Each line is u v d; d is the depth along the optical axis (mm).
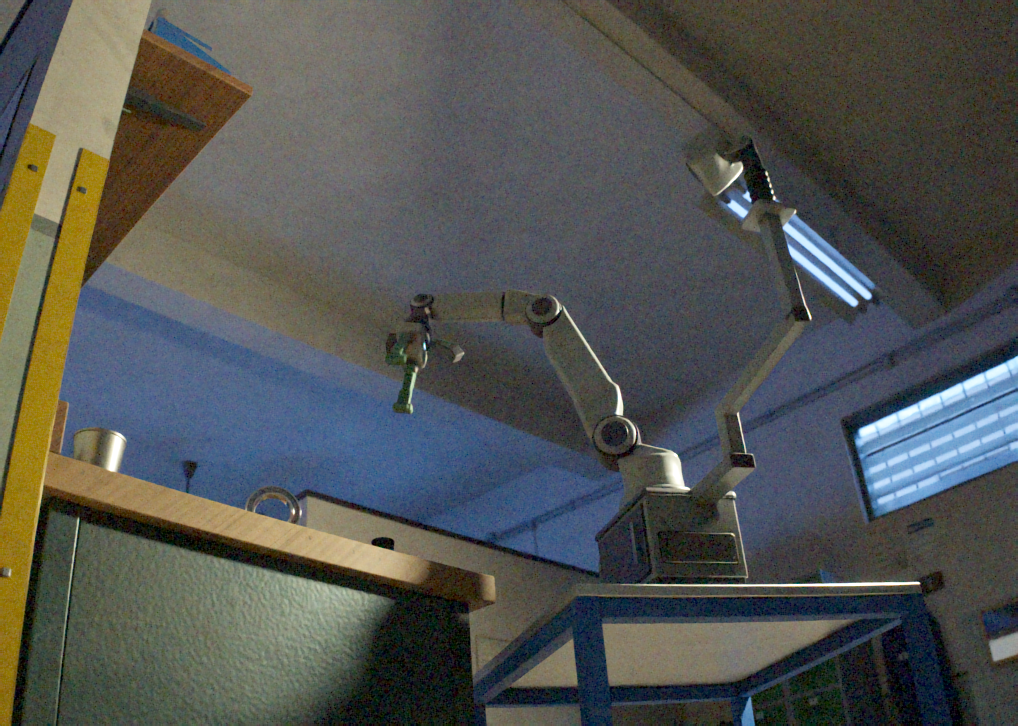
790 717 4370
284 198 4309
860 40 3683
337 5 3417
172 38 1549
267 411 5981
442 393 5393
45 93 1199
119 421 5980
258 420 6074
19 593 907
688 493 1445
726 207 3573
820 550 5073
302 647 1206
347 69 3689
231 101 1603
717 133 1345
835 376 5380
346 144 4047
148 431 6117
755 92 3921
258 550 1217
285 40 3536
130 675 1019
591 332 5443
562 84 3837
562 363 1688
